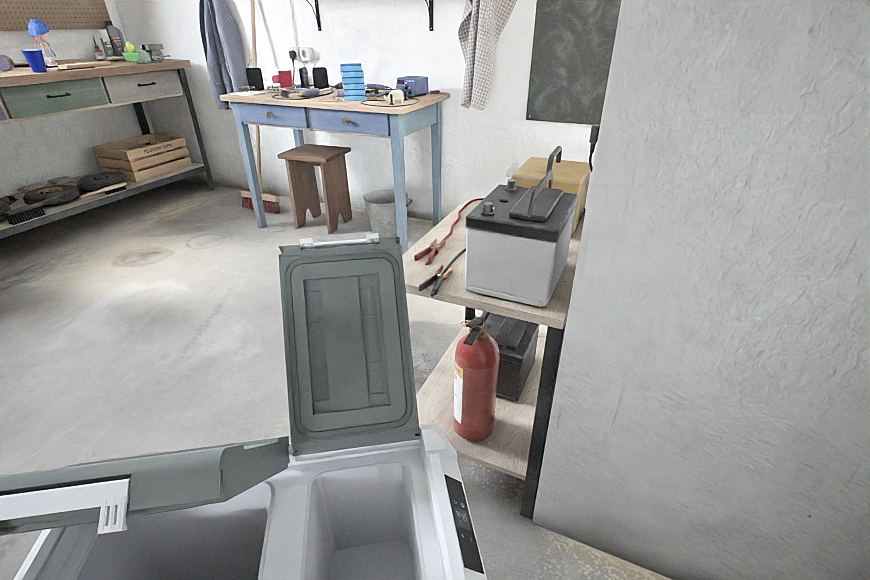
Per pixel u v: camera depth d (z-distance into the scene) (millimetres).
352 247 798
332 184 2652
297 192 2730
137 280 2261
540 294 877
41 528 424
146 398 1555
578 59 2128
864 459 738
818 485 792
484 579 591
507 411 1292
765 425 780
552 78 2211
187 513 756
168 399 1550
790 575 906
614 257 754
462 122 2515
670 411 844
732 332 730
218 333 1874
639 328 793
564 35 2107
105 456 1349
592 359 862
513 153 2478
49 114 2436
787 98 568
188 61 3022
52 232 2782
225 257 2472
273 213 3026
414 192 2848
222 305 2057
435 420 1265
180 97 3291
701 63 587
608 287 783
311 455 782
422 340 1823
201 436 1411
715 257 689
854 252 613
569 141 2329
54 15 2829
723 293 708
